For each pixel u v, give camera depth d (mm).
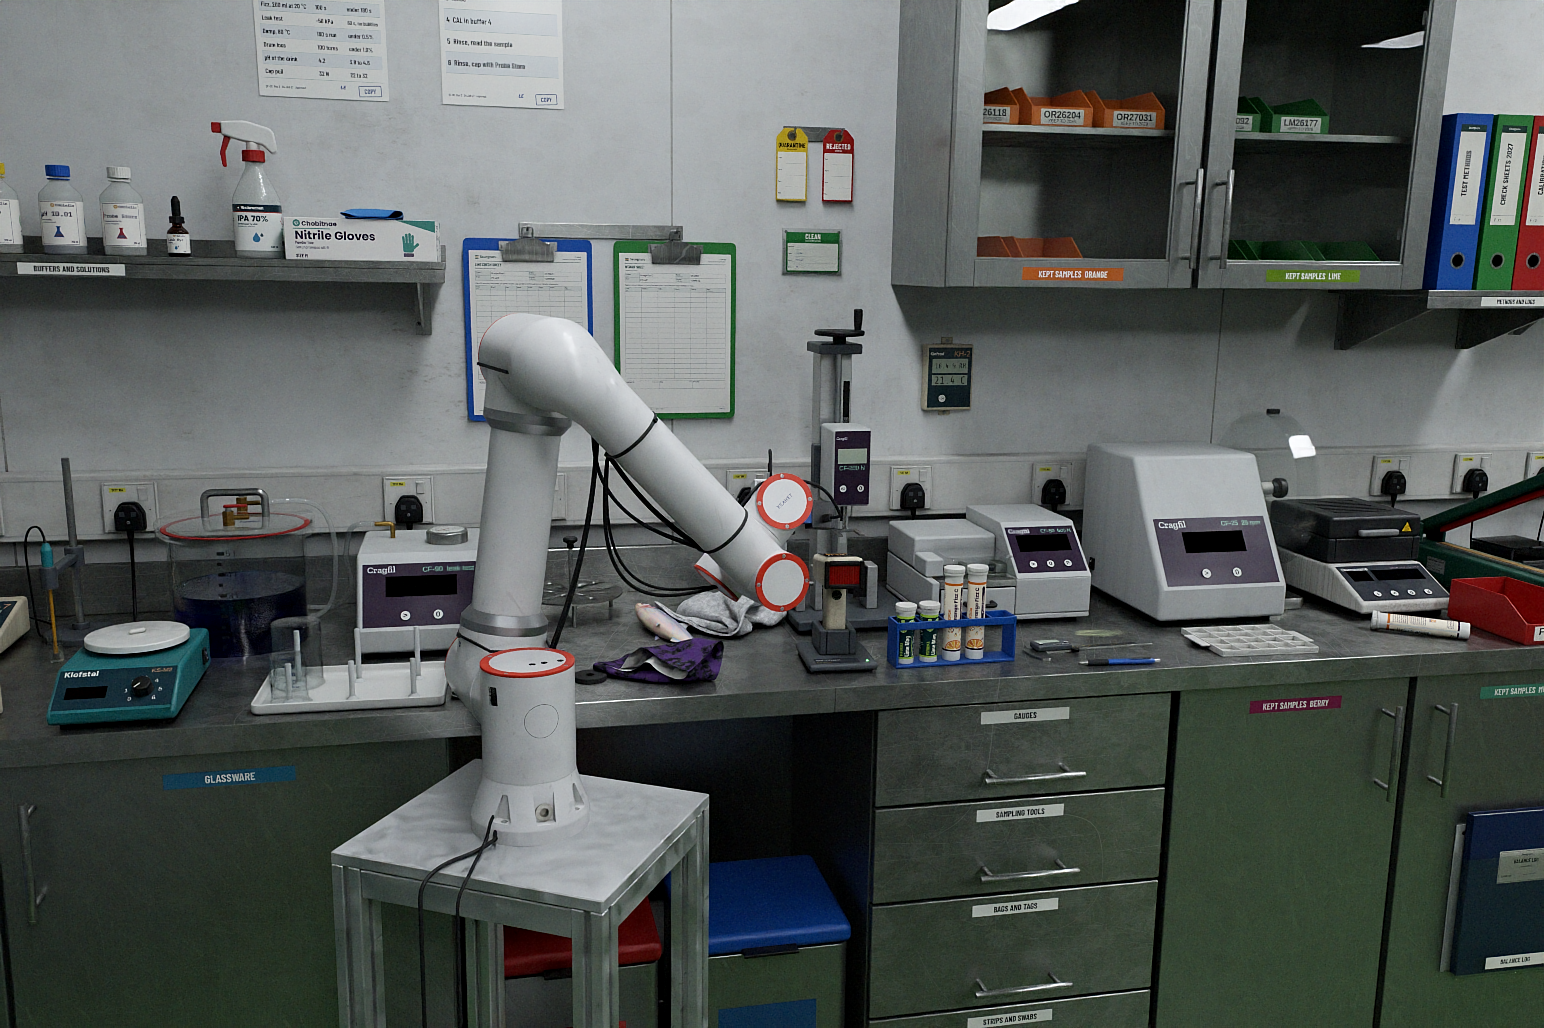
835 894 2297
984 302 2595
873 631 2272
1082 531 2588
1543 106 2784
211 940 1859
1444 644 2248
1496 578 2421
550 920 1486
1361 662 2169
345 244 2165
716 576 1798
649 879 1584
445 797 1731
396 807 1881
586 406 1562
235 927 1863
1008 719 2072
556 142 2357
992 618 2088
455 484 2390
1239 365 2746
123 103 2194
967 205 2218
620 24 2342
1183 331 2703
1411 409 2859
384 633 2057
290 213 2283
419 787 1882
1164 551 2328
